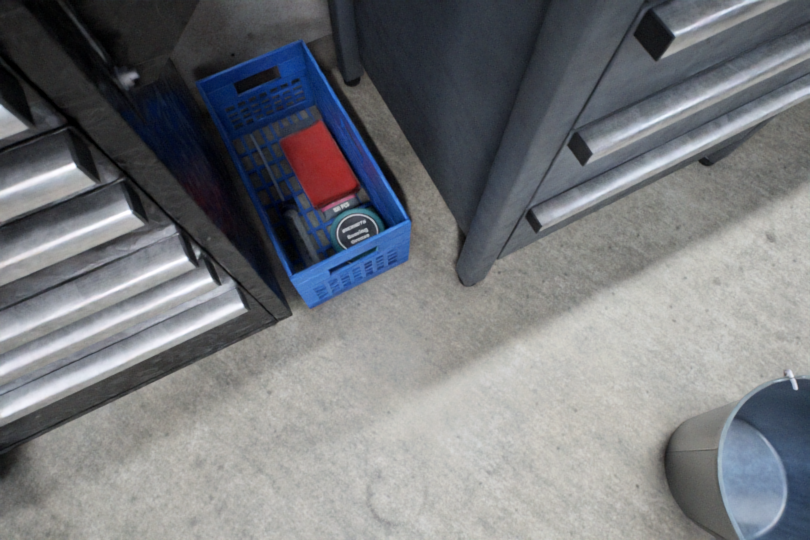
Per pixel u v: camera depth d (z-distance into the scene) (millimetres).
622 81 462
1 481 892
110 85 346
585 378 962
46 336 532
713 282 1029
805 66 732
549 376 963
